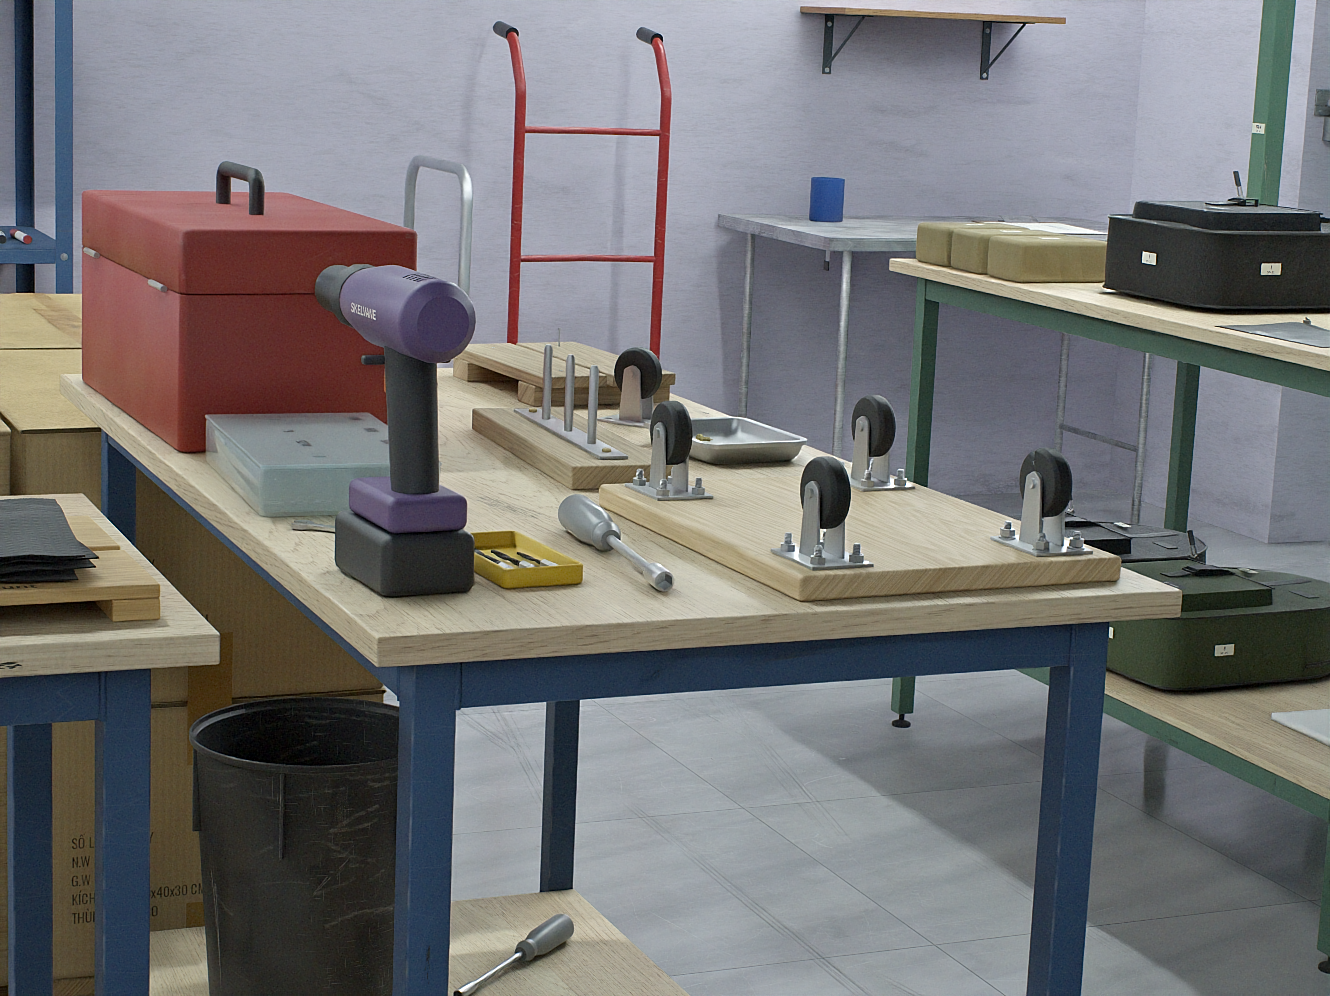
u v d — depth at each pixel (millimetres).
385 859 2391
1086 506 6452
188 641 1540
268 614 2722
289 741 2556
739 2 6035
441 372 2690
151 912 2734
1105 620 1765
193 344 2134
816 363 6299
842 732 4298
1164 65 6404
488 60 5820
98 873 1597
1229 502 6215
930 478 6490
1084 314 3688
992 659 1777
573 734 2795
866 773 4068
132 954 1601
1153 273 3692
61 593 1545
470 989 2499
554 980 2560
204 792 2395
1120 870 3649
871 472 2018
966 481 6534
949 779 4055
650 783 3966
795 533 1834
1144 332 3611
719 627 1647
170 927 2746
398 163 5783
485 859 3578
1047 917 1846
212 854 2400
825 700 4496
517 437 2197
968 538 1843
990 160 6383
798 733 4280
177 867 2736
